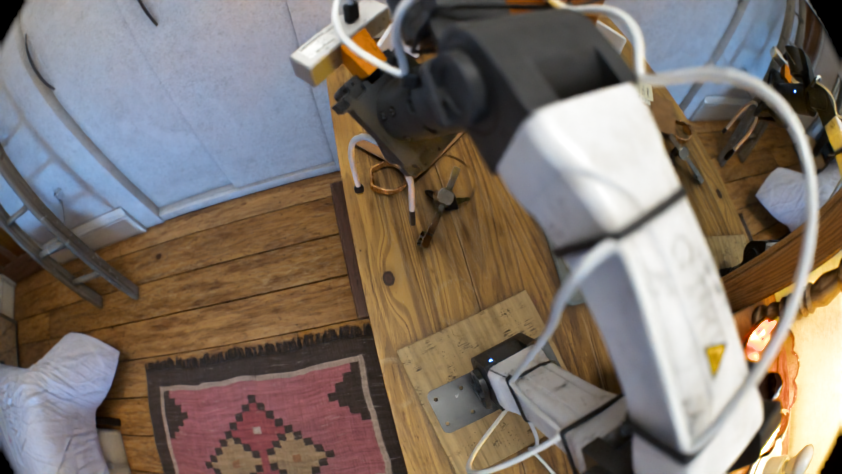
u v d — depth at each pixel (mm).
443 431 511
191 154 1229
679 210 122
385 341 577
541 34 137
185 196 1440
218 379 1219
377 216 656
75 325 1270
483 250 632
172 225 1465
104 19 571
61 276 1030
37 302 1297
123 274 1376
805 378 241
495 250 632
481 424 514
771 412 102
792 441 230
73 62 616
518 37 135
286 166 1440
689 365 110
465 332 567
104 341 1253
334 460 1126
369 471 1114
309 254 1412
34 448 477
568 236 152
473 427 513
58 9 396
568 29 140
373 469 1117
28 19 276
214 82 949
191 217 1478
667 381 102
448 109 174
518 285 609
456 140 711
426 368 547
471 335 565
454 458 495
